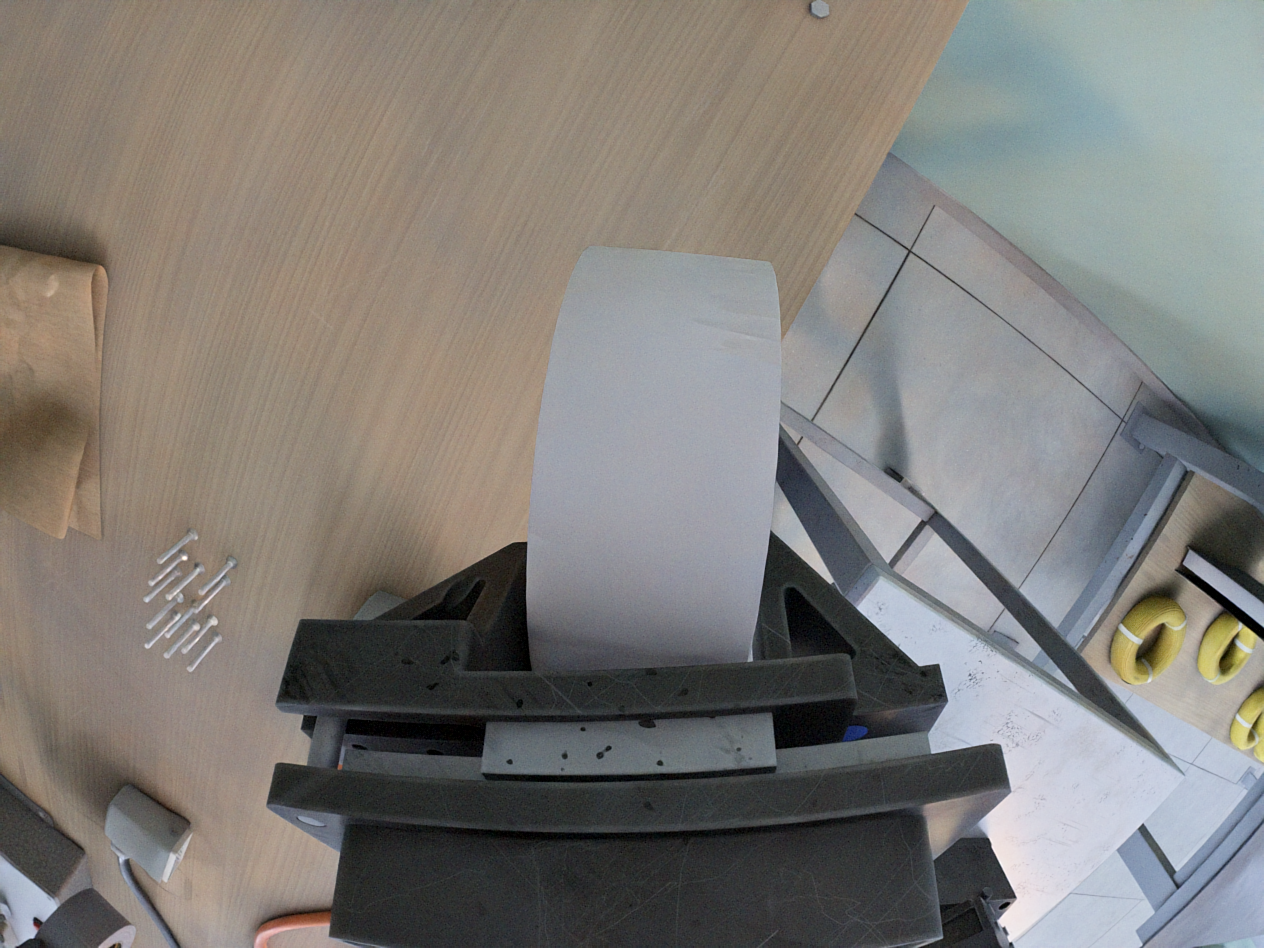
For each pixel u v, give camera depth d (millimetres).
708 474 118
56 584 376
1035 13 386
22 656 399
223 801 434
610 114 300
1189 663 1157
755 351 124
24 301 293
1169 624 1067
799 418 965
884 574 361
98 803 449
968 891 368
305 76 288
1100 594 1106
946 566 1266
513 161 306
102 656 394
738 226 317
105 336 325
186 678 397
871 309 1117
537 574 122
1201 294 619
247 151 298
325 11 277
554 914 75
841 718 94
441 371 337
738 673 93
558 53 290
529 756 90
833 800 79
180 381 335
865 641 122
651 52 291
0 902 414
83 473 347
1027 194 759
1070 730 394
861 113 299
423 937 72
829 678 91
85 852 479
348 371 336
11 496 309
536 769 88
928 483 1213
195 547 366
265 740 411
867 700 113
